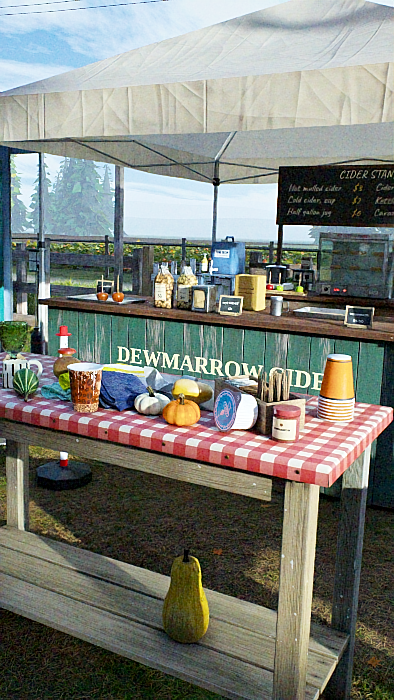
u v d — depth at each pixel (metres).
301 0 4.238
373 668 2.092
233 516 3.183
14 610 1.935
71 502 3.288
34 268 6.329
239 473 1.452
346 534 1.825
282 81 2.965
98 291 4.462
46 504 3.235
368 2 3.718
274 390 1.548
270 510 3.271
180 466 1.524
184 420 1.537
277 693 1.464
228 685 1.625
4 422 1.779
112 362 3.961
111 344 3.947
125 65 3.847
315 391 3.367
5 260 6.434
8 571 2.129
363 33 3.369
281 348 3.425
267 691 1.609
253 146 6.063
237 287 3.929
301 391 3.404
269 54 3.584
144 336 3.825
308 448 1.425
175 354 3.740
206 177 6.211
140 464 1.579
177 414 1.533
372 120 2.824
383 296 5.303
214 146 6.102
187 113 3.229
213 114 3.159
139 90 3.327
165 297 3.817
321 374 3.339
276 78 2.977
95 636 1.803
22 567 2.158
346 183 5.748
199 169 6.189
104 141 4.819
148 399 1.633
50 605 1.945
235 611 1.946
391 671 2.079
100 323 3.965
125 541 2.872
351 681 2.015
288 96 2.962
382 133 5.338
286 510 1.392
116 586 2.062
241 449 1.402
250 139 5.974
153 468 1.562
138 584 2.077
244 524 3.097
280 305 3.656
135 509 3.224
